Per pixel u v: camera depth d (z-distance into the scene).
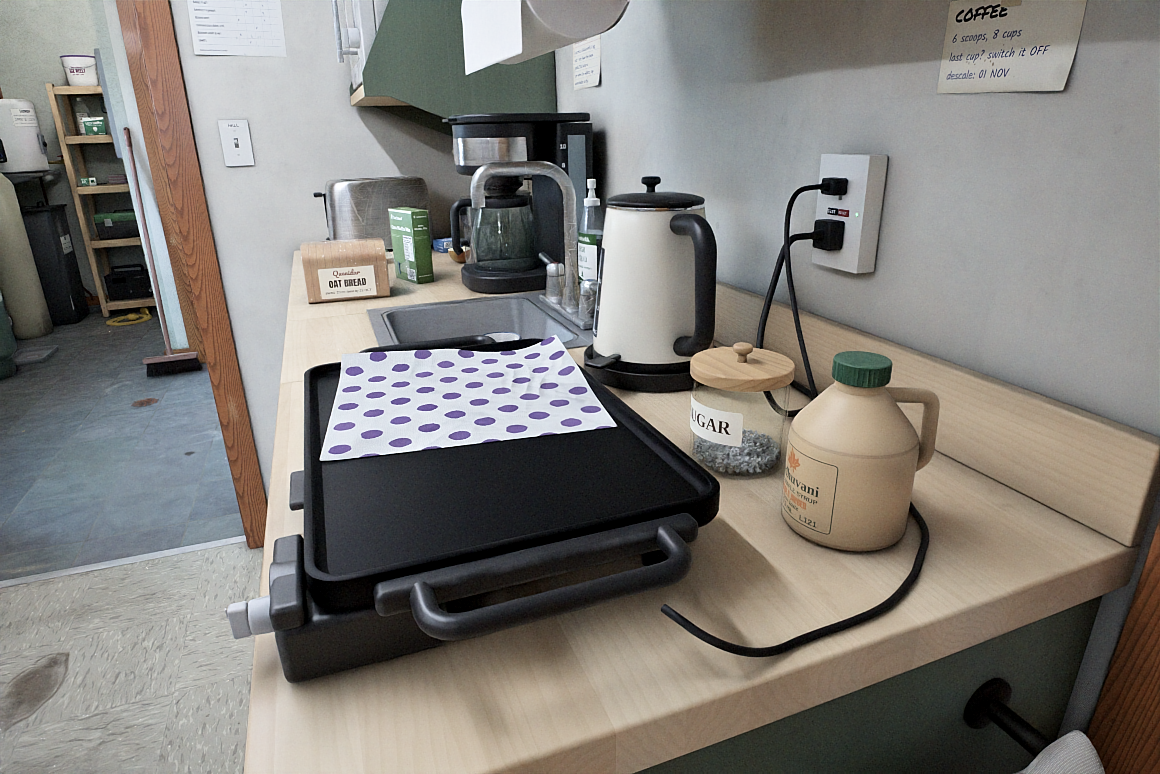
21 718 1.489
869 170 0.677
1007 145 0.561
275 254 1.893
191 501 2.409
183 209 1.761
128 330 4.632
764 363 0.609
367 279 1.294
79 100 4.696
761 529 0.533
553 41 0.724
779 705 0.399
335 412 0.622
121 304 5.020
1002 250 0.580
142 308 5.037
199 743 1.431
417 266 1.417
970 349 0.625
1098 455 0.508
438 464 0.523
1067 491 0.535
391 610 0.369
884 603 0.438
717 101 0.949
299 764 0.336
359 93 1.508
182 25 1.647
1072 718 0.576
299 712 0.368
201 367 3.840
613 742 0.357
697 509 0.448
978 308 0.611
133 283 5.071
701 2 0.949
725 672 0.392
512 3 0.689
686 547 0.404
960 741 0.510
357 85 1.651
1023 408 0.561
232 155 1.772
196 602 1.878
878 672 0.425
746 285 0.949
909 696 0.462
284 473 0.634
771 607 0.445
